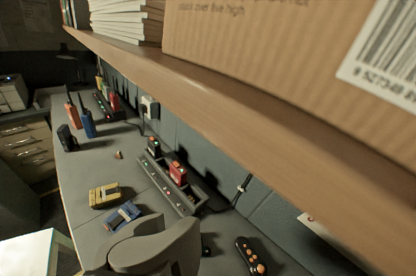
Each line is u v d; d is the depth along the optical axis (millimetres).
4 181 621
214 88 56
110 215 350
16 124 736
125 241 118
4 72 823
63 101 757
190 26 86
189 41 92
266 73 70
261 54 68
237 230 441
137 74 93
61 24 965
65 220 918
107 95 748
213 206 494
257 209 436
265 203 404
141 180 500
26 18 766
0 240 609
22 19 752
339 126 58
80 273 714
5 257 225
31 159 904
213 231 422
